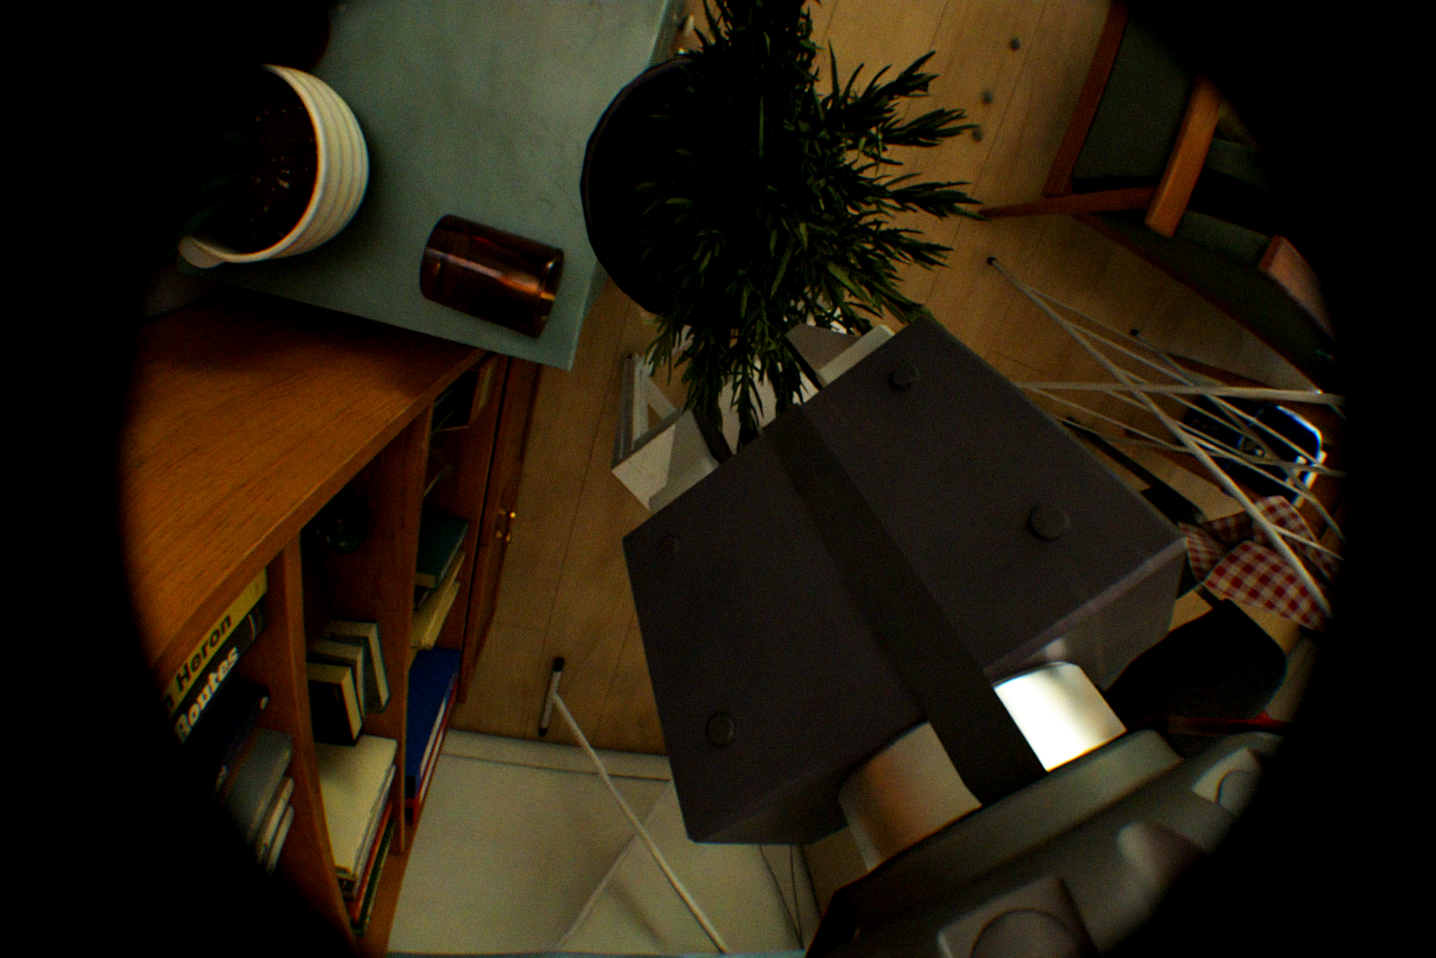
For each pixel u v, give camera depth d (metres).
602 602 1.648
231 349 0.427
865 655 0.094
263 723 0.356
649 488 0.777
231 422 0.334
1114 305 1.487
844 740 0.088
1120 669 1.848
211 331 0.444
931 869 0.068
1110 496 0.084
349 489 0.566
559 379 1.343
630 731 1.907
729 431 0.758
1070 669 0.087
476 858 1.438
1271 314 0.914
